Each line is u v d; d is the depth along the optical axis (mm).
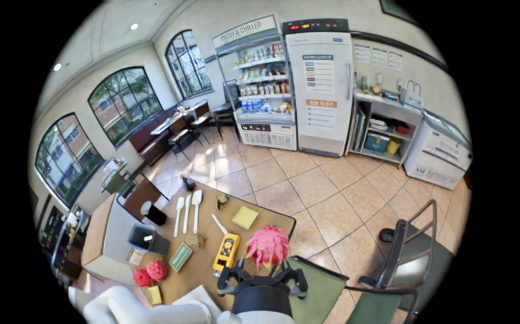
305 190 1378
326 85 994
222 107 2160
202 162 2273
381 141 1154
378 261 600
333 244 896
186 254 465
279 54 1189
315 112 1267
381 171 1188
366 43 702
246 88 1719
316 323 280
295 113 1464
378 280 374
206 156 2380
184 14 1206
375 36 535
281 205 1332
